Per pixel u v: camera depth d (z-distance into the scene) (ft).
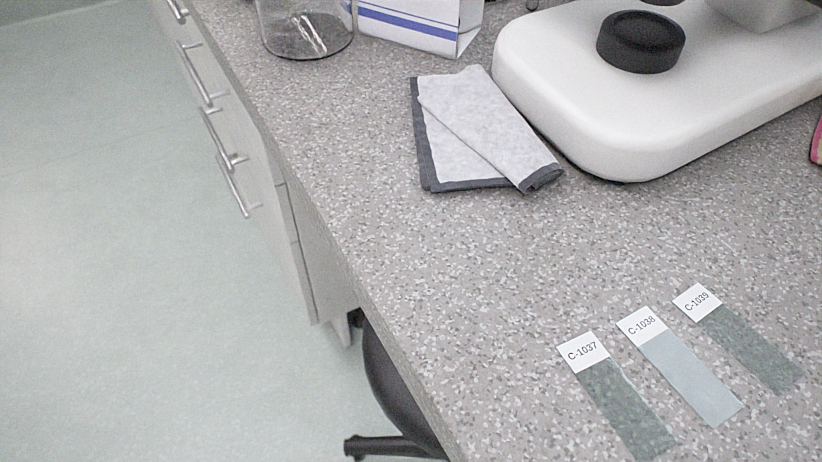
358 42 1.788
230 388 4.202
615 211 1.340
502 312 1.161
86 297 4.700
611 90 1.369
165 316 4.590
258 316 4.595
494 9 1.921
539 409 1.031
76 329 4.509
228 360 4.346
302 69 1.694
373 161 1.443
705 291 1.193
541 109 1.415
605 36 1.420
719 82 1.393
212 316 4.592
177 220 5.241
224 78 2.995
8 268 4.883
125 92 6.456
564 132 1.368
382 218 1.321
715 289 1.201
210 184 5.538
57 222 5.216
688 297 1.183
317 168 1.426
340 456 3.894
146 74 6.677
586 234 1.295
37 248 5.023
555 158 1.455
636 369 1.083
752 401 1.044
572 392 1.052
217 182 5.556
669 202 1.360
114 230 5.160
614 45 1.400
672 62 1.410
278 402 4.136
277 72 1.684
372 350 2.402
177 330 4.509
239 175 4.457
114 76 6.648
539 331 1.134
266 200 3.428
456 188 1.351
